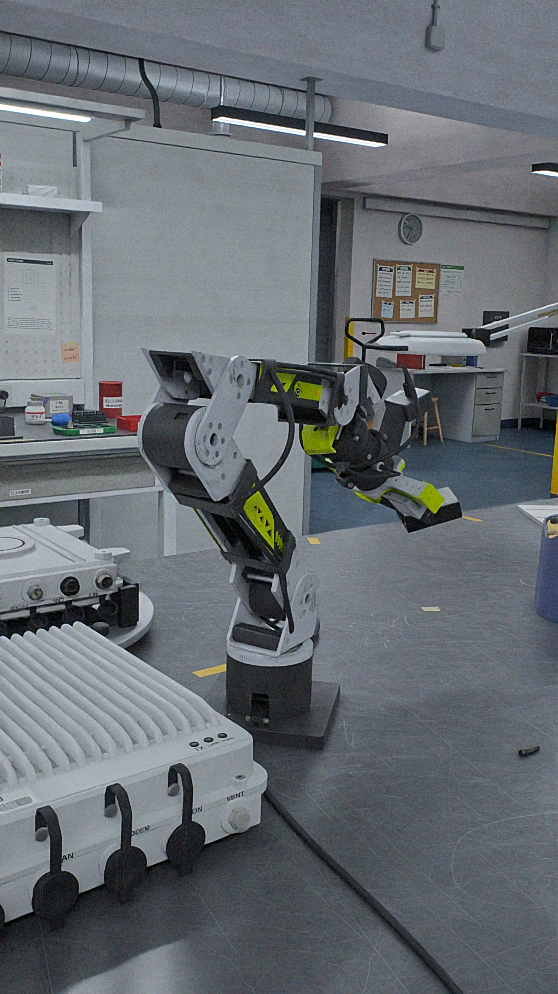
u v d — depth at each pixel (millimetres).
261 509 898
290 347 4465
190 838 728
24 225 3573
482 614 1392
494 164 6840
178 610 1370
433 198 9143
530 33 4828
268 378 863
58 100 3109
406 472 7534
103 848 695
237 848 775
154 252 3961
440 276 9563
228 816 762
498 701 1083
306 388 942
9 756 727
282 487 4588
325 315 9254
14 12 3431
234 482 861
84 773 718
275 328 4395
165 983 619
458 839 798
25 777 709
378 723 1016
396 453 1079
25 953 644
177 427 801
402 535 1863
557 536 1352
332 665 1177
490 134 6614
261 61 4020
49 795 685
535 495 6742
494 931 681
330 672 1154
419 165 7200
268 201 4248
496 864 764
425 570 1618
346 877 731
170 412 813
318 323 9221
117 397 3566
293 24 3995
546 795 875
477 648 1251
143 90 6834
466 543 1814
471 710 1056
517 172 9765
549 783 898
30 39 6310
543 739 990
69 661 903
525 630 1328
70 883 663
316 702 1029
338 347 9159
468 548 1776
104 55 6615
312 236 4422
